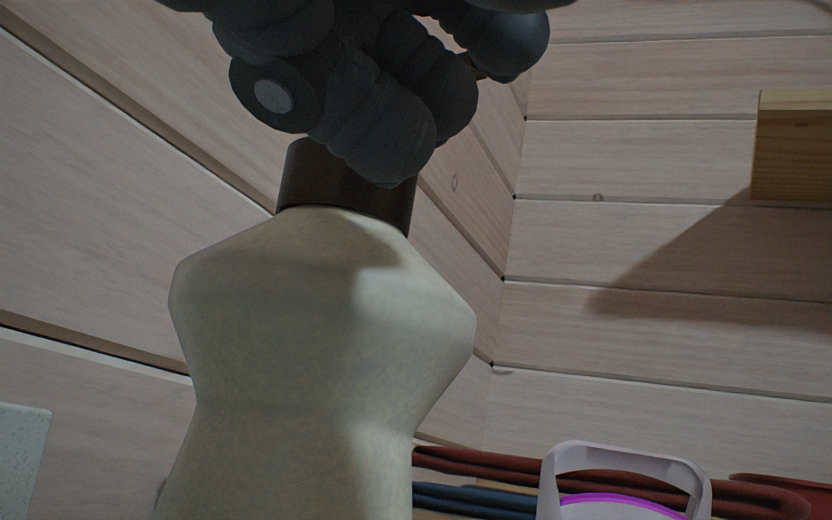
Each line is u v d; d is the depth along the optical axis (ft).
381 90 0.385
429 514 1.618
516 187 3.901
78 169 1.309
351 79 0.379
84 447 1.362
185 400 1.604
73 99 1.290
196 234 1.600
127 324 1.437
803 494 2.479
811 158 3.061
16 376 1.223
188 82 1.550
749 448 3.299
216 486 0.517
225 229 1.689
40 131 1.234
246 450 0.521
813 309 3.360
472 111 0.445
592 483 1.694
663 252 3.606
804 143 2.953
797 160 3.095
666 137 3.738
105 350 1.413
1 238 1.181
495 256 3.638
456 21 0.456
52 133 1.256
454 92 0.432
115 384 1.420
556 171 3.860
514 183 3.863
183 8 0.280
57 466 1.310
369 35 0.420
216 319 0.530
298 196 0.595
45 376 1.274
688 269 3.554
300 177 0.599
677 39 3.872
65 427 1.320
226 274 0.526
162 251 1.510
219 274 0.529
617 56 3.917
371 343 0.521
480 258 3.421
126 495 1.466
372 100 0.382
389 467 0.550
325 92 0.377
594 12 4.016
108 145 1.367
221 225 1.675
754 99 3.660
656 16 3.909
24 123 1.206
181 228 1.557
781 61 3.668
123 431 1.447
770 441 3.282
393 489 0.550
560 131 3.907
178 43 1.517
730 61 3.740
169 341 1.546
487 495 1.749
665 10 3.903
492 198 3.530
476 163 3.280
